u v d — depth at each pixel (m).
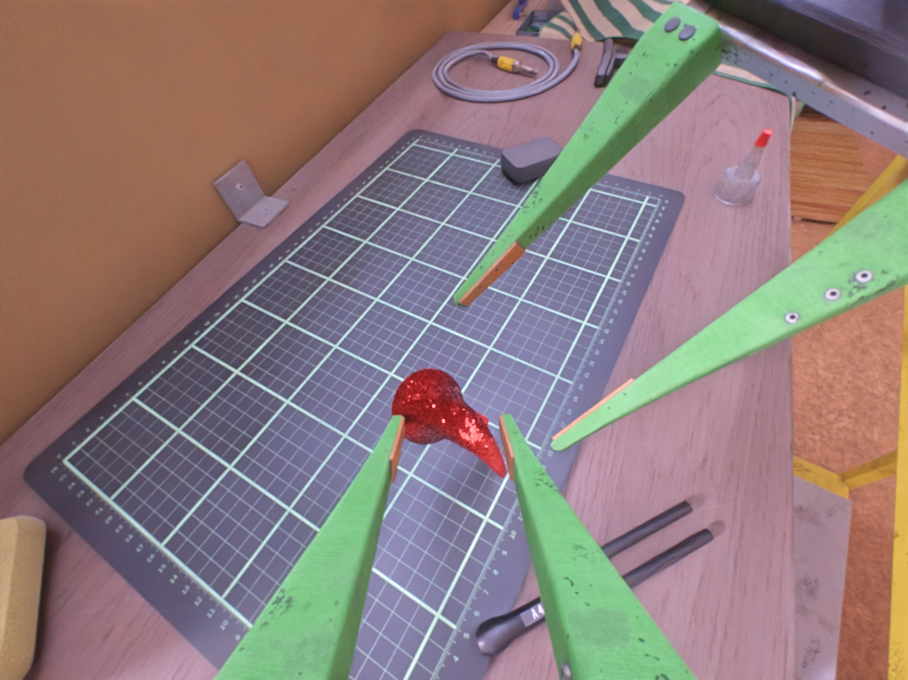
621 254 0.316
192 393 0.271
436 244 0.337
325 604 0.075
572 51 0.540
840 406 1.077
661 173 0.375
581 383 0.254
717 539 0.202
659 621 0.185
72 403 0.276
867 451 1.007
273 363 0.280
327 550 0.088
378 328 0.291
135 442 0.253
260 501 0.226
